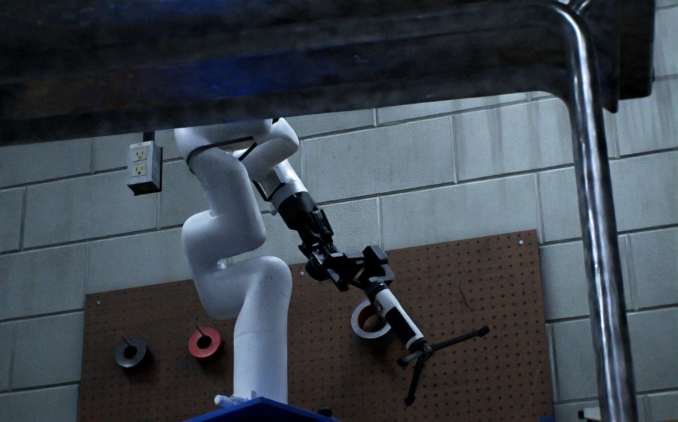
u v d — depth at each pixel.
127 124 1.416
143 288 3.842
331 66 1.448
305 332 3.654
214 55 1.303
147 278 3.882
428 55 1.434
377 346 3.542
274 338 2.592
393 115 3.868
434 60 1.442
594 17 1.317
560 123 3.717
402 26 1.276
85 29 1.377
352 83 1.396
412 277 3.631
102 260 3.946
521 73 1.365
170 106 1.413
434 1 1.350
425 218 3.717
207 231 2.650
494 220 3.659
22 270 4.007
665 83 3.677
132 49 1.310
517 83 1.365
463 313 3.553
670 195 3.551
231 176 2.625
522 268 3.556
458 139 3.783
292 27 1.292
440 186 3.747
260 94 1.404
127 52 1.310
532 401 3.413
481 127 3.778
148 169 3.307
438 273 3.615
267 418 2.488
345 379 3.571
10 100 1.453
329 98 1.388
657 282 3.470
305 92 1.394
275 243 3.812
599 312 1.138
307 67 1.448
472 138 3.772
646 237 3.524
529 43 1.419
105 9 1.348
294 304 3.695
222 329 3.725
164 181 3.992
